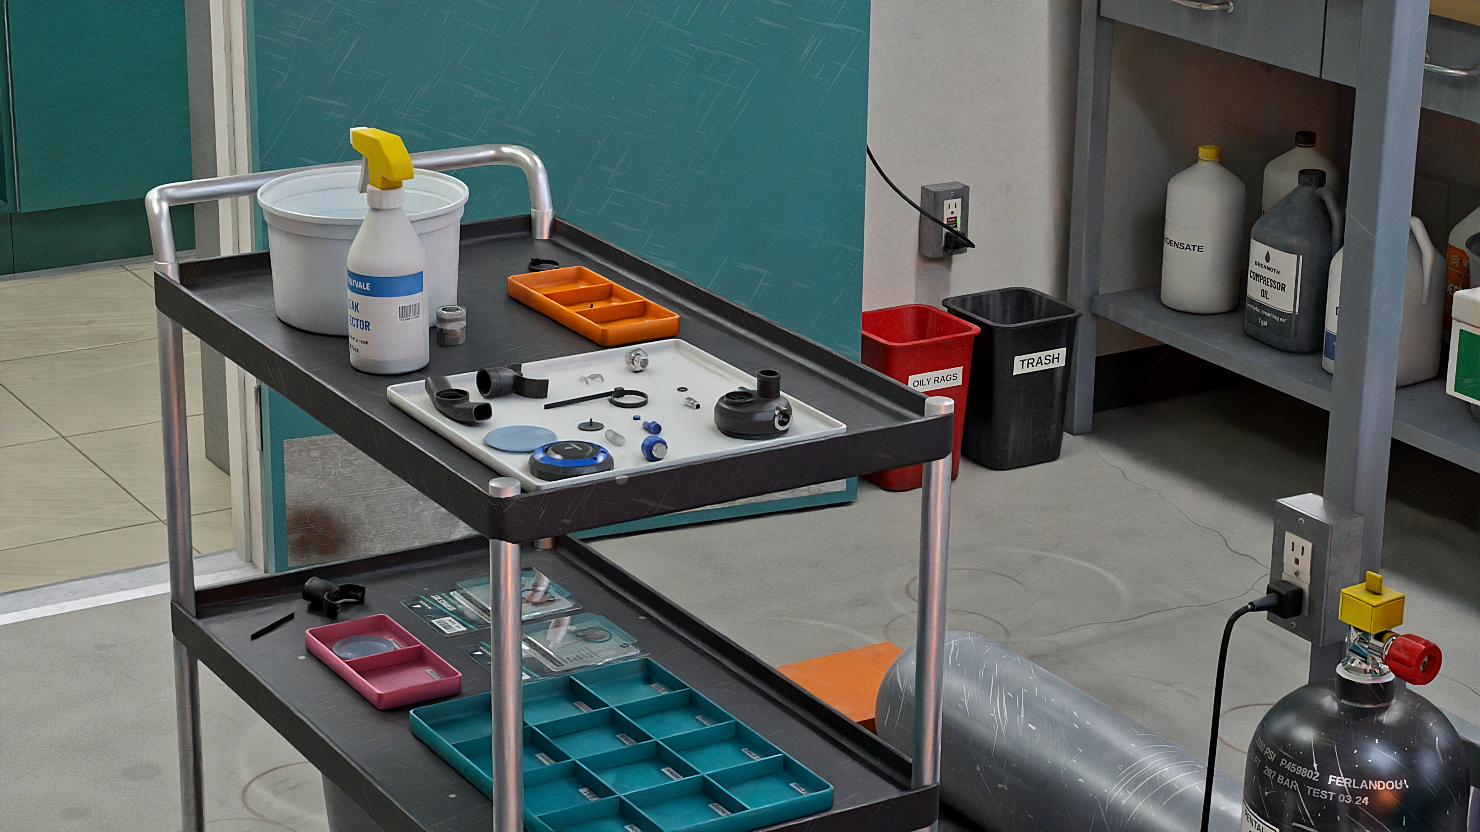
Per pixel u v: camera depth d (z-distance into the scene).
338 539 4.509
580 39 4.422
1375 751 2.428
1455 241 4.831
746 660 2.967
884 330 4.996
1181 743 4.016
